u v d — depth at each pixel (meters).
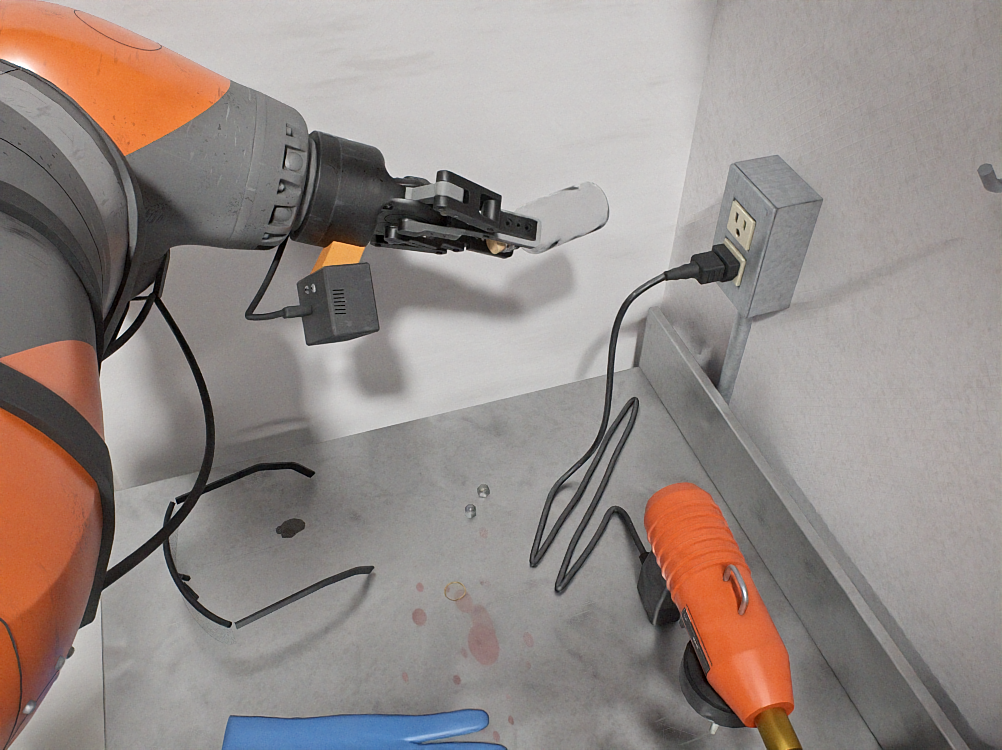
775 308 0.791
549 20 0.759
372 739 0.731
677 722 0.749
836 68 0.668
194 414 0.930
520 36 0.761
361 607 0.820
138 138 0.503
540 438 0.967
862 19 0.631
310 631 0.803
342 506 0.900
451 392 1.035
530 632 0.805
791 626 0.813
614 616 0.817
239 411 0.948
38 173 0.321
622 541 0.875
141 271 0.561
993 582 0.630
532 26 0.758
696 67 0.840
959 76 0.561
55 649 0.218
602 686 0.770
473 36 0.747
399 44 0.731
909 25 0.591
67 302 0.288
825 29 0.670
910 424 0.677
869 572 0.770
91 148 0.370
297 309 0.603
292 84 0.725
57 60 0.479
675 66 0.832
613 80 0.820
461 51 0.753
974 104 0.554
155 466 0.963
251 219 0.556
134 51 0.510
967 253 0.586
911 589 0.720
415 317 0.938
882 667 0.708
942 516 0.665
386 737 0.732
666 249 0.990
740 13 0.770
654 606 0.790
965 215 0.581
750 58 0.770
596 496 0.905
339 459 0.943
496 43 0.758
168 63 0.523
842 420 0.758
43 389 0.240
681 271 0.766
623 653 0.792
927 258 0.622
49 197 0.319
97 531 0.245
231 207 0.546
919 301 0.638
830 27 0.665
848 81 0.659
